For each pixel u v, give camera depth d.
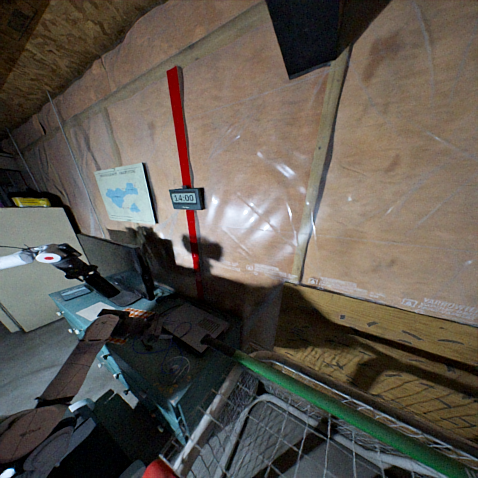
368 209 0.483
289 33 0.336
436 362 0.531
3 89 1.024
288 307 0.742
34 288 1.475
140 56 0.659
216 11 0.490
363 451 0.799
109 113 0.839
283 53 0.380
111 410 0.962
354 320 0.612
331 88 0.416
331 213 0.539
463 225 0.394
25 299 1.442
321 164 0.488
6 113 1.303
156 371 0.626
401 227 0.454
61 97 1.031
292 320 0.760
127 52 0.686
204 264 0.975
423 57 0.341
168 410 0.618
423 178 0.398
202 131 0.628
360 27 0.368
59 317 1.674
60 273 1.606
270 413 0.962
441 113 0.354
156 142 0.765
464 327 0.461
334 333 0.676
